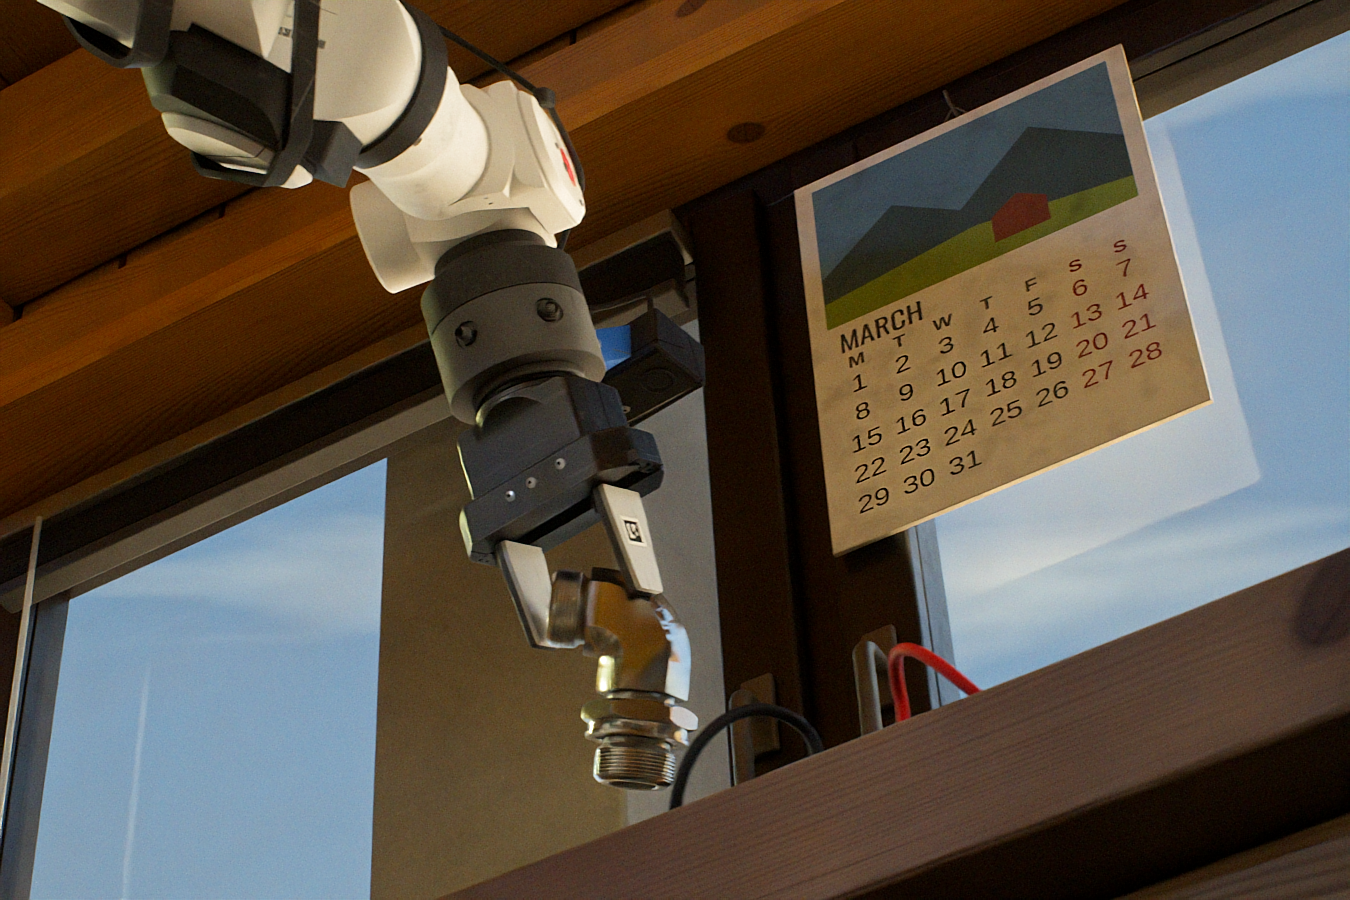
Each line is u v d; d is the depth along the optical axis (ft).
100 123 9.390
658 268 7.735
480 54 5.092
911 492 6.802
